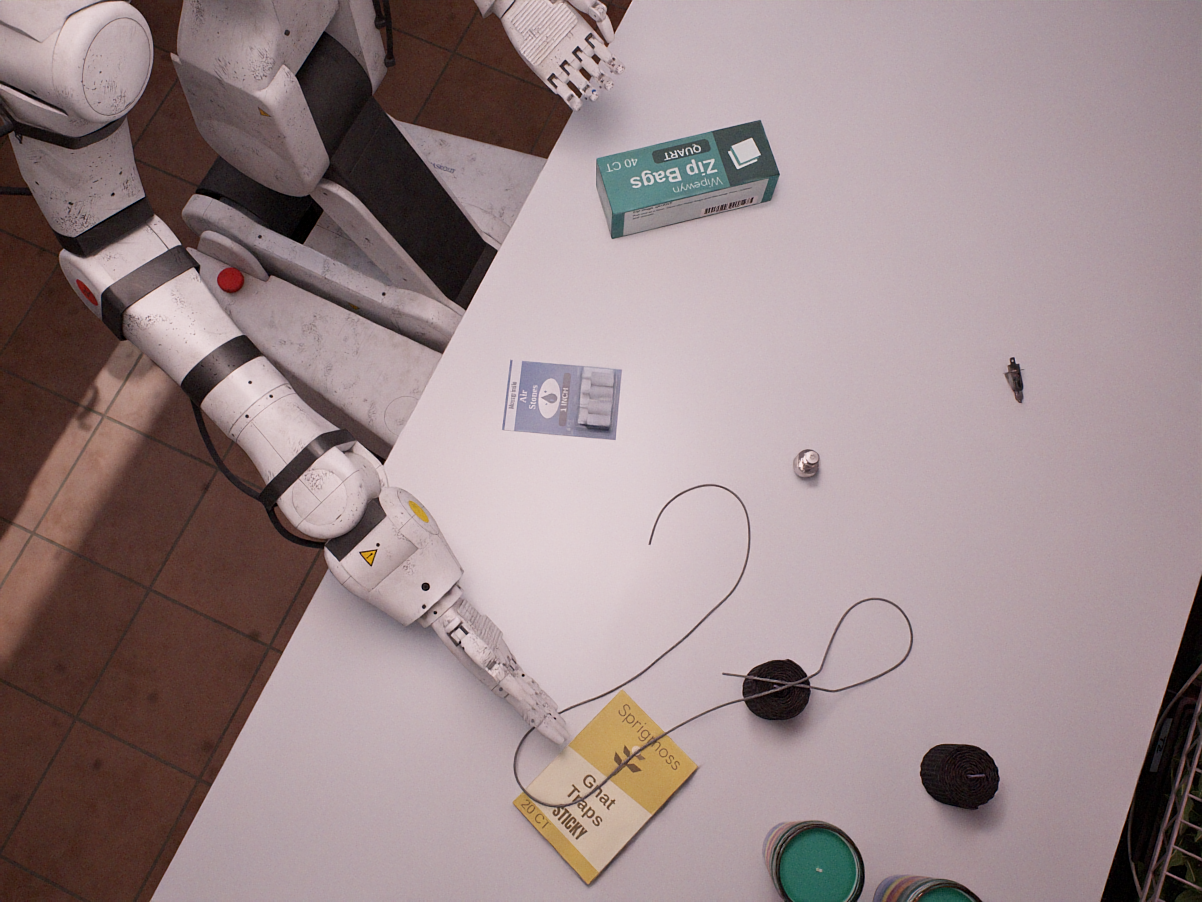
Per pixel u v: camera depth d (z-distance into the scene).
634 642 1.090
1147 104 1.263
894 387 1.166
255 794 1.050
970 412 1.158
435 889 1.026
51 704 1.798
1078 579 1.109
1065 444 1.149
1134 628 1.095
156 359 0.984
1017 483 1.137
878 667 1.084
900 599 1.103
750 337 1.182
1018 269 1.205
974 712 1.072
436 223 1.423
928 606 1.101
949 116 1.258
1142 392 1.165
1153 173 1.238
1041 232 1.217
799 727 1.068
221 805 1.047
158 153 2.084
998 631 1.094
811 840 0.921
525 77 2.132
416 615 0.984
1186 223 1.221
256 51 1.016
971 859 1.034
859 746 1.063
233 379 0.971
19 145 0.834
